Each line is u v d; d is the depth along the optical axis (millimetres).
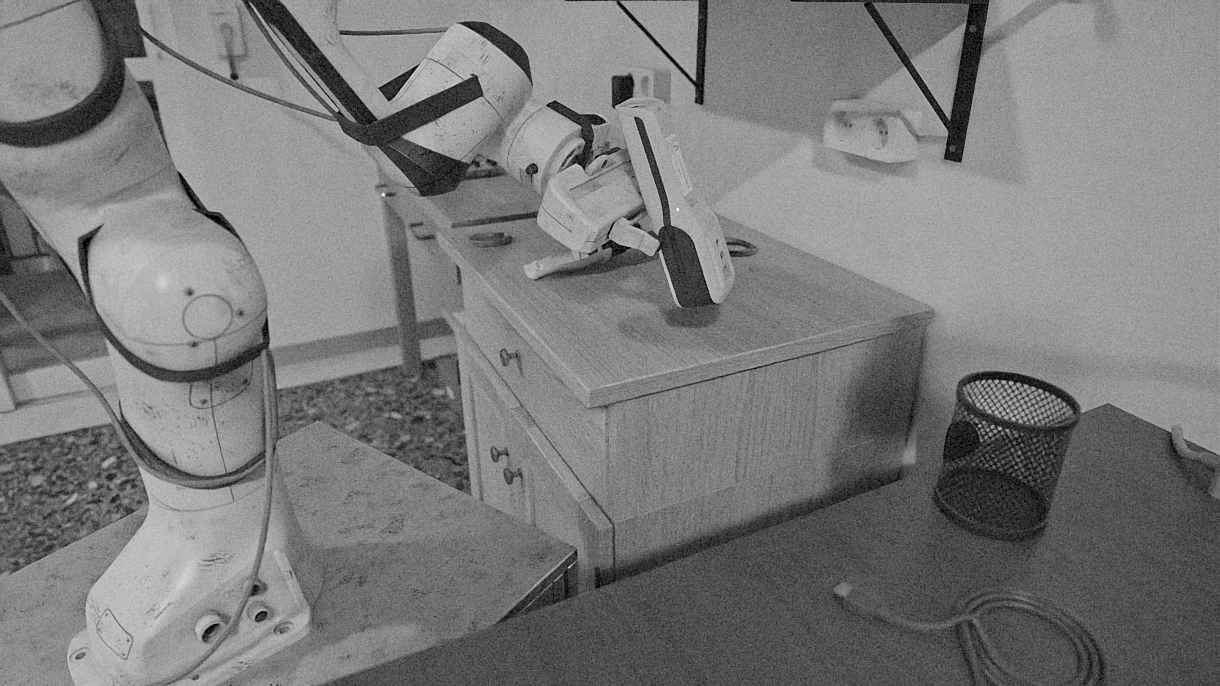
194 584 605
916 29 894
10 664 626
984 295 878
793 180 1156
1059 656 432
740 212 1301
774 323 886
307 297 2404
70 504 1763
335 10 601
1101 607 466
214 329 494
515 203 1409
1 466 1907
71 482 1845
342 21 2149
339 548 771
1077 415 498
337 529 799
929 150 912
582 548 893
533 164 770
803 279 1023
